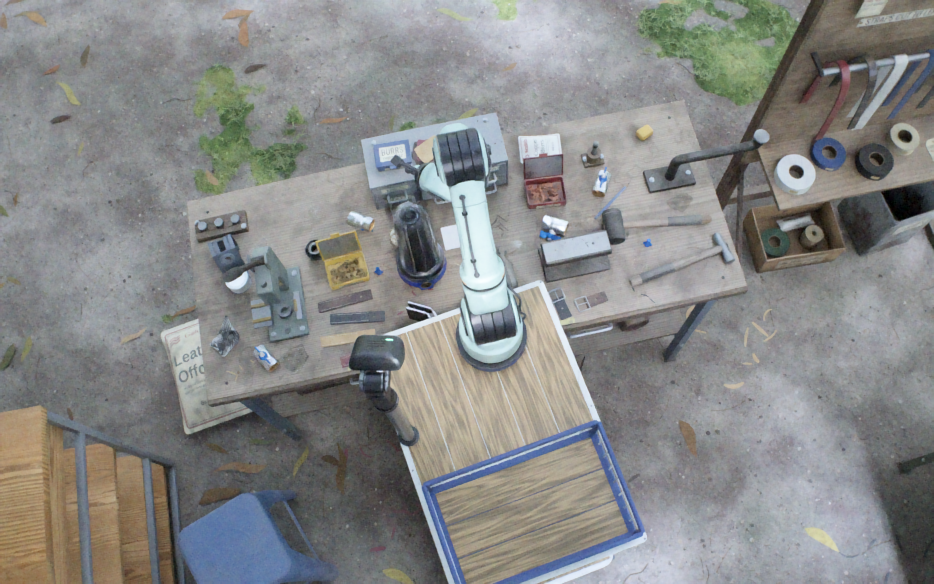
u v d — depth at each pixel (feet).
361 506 9.564
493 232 7.665
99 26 11.863
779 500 9.434
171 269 10.571
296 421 9.900
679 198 7.722
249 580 7.906
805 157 8.562
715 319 10.150
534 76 11.319
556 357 6.764
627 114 8.020
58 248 10.723
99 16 11.923
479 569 6.218
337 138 11.098
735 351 10.014
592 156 7.719
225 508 8.133
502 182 7.767
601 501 6.352
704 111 11.078
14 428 6.644
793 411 9.758
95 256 10.666
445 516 6.351
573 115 11.107
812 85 7.483
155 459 9.139
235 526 8.075
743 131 10.967
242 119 11.245
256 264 6.525
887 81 7.127
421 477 6.490
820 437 9.647
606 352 10.060
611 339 9.286
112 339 10.293
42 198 10.973
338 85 11.365
